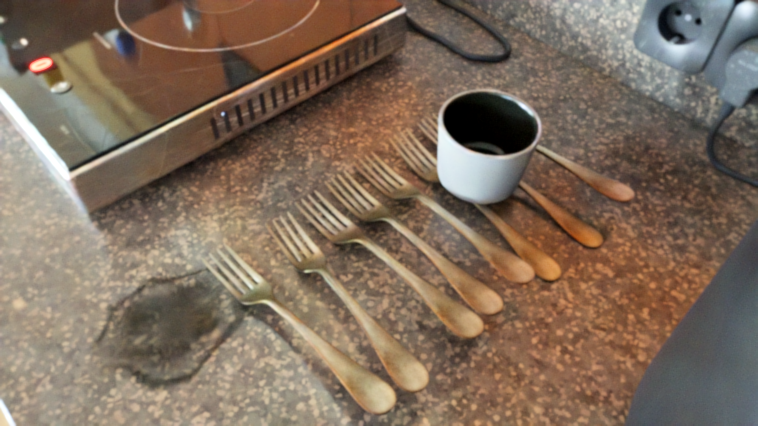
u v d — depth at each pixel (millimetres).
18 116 503
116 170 483
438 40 683
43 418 391
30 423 389
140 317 441
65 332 433
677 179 541
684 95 590
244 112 545
